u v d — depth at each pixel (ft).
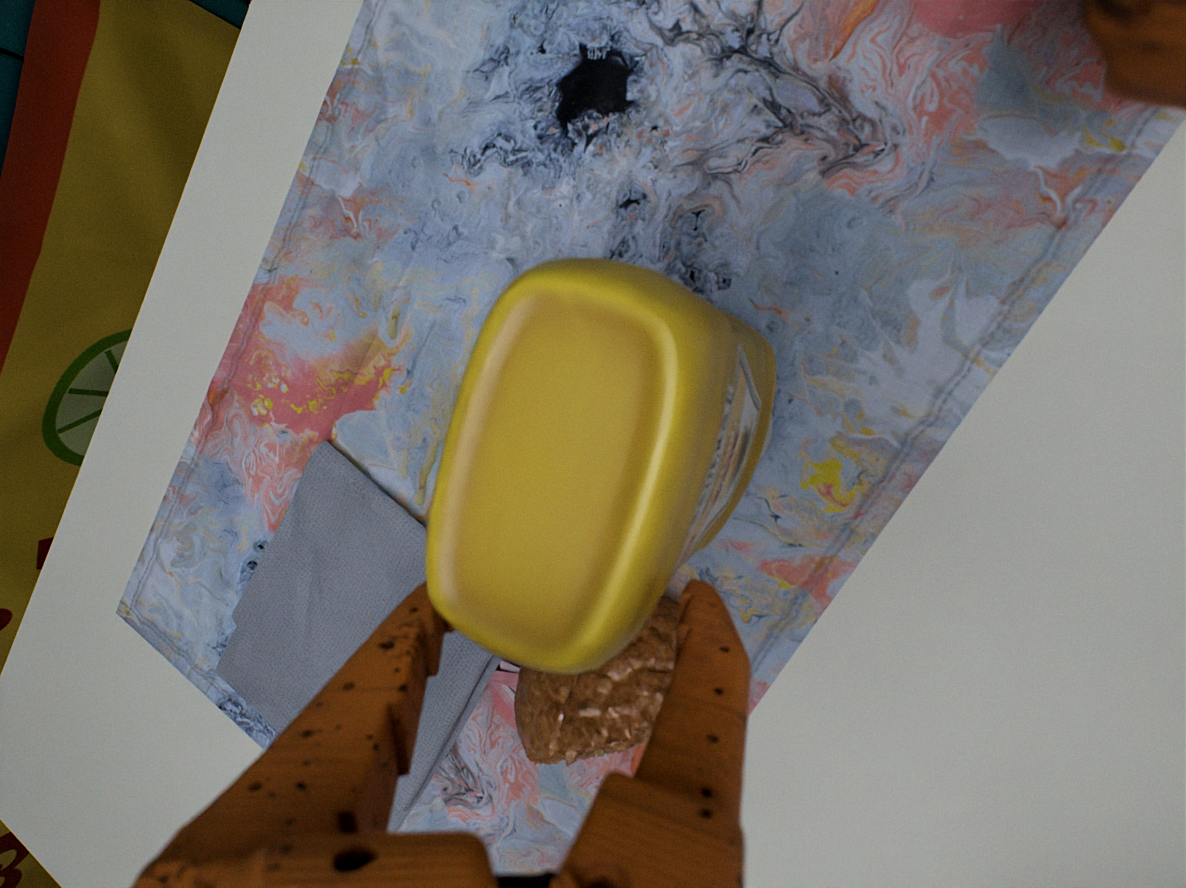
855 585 0.782
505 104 0.879
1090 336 0.691
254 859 0.256
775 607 0.811
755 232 0.787
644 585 0.376
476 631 0.394
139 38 1.626
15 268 1.657
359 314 0.978
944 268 0.726
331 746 0.339
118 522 1.175
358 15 0.942
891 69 0.729
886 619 0.773
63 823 1.275
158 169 1.799
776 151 0.774
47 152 1.590
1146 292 0.673
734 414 0.510
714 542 0.830
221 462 1.085
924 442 0.744
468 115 0.898
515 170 0.882
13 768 1.312
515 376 0.378
